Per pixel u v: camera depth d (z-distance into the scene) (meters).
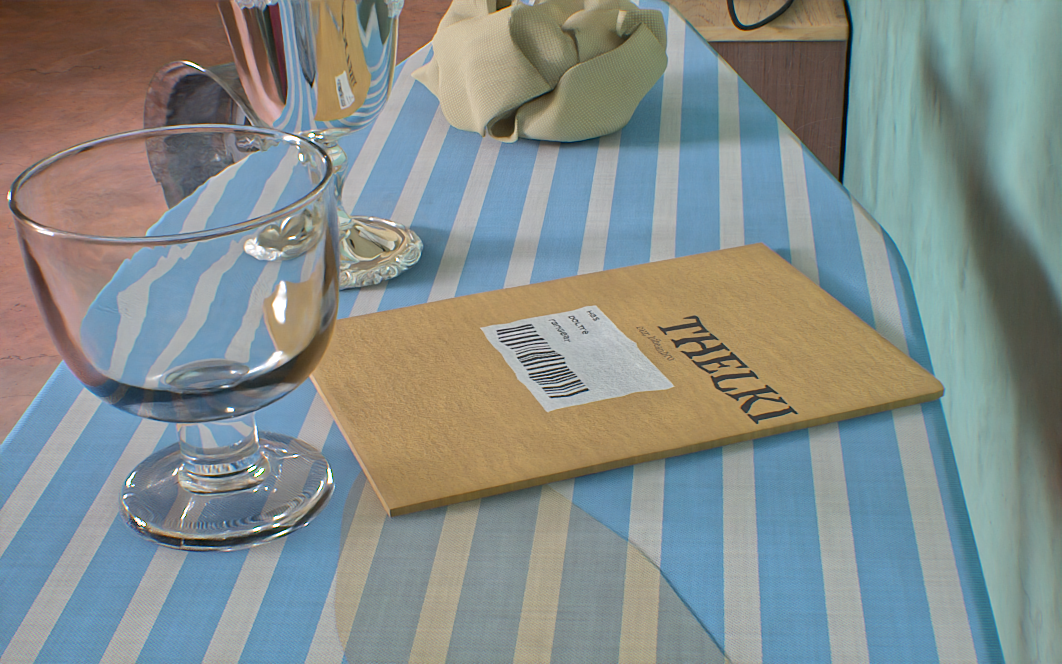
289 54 0.660
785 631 0.497
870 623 0.499
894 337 0.660
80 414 0.630
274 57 0.662
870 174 1.551
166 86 2.265
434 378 0.636
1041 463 0.756
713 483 0.570
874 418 0.605
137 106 3.320
